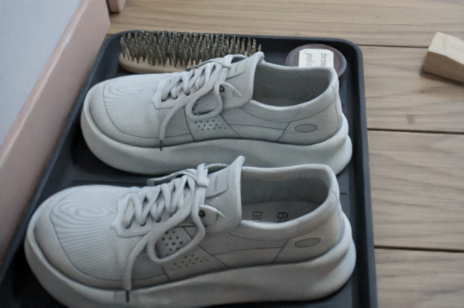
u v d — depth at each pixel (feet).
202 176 1.560
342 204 1.937
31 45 2.001
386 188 2.014
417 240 1.863
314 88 2.030
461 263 1.803
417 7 2.809
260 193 1.727
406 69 2.474
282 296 1.668
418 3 2.833
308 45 2.409
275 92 2.079
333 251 1.628
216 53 2.386
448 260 1.811
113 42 2.463
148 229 1.576
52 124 2.109
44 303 1.675
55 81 2.119
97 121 1.987
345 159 2.016
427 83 2.411
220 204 1.529
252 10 2.780
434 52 2.386
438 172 2.067
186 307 1.633
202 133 1.967
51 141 2.106
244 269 1.603
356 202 1.927
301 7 2.801
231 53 2.341
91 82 2.265
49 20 2.130
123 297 1.588
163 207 1.572
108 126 1.972
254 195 1.730
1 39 1.805
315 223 1.532
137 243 1.573
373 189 2.010
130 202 1.642
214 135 1.977
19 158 1.876
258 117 1.884
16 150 1.854
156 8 2.786
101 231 1.611
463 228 1.897
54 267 1.611
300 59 2.345
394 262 1.805
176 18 2.728
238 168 1.543
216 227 1.530
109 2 2.708
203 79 1.912
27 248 1.660
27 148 1.927
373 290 1.632
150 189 1.686
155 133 1.959
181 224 1.546
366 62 2.506
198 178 1.555
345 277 1.697
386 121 2.249
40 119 2.012
